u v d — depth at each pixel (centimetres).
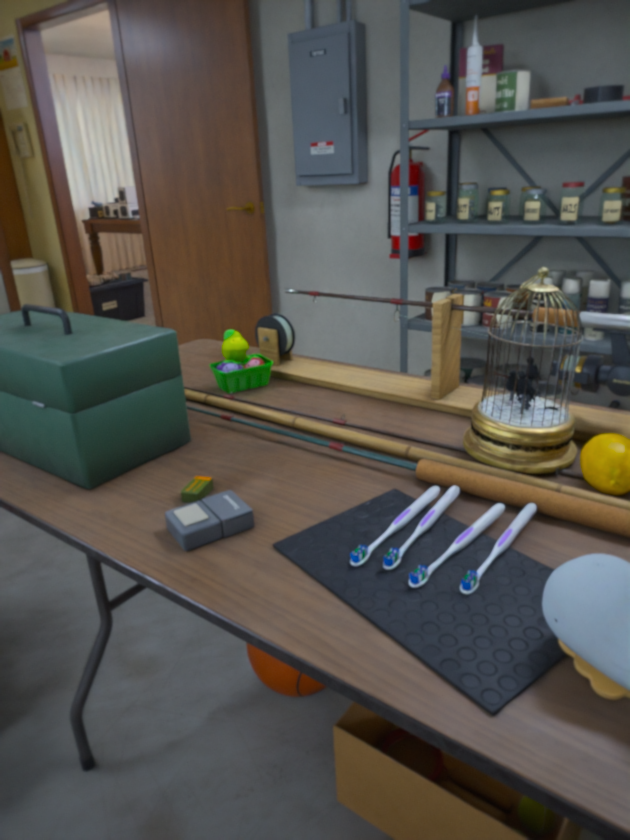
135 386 91.0
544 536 72.2
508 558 67.9
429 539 72.1
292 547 72.0
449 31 245.2
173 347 95.3
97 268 631.8
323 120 279.4
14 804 124.1
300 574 67.8
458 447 93.9
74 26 573.1
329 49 266.4
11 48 416.1
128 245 800.0
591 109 187.6
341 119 273.8
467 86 216.1
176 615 174.4
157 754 133.1
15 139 442.0
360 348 322.9
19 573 196.9
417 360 304.2
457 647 56.0
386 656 56.0
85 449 86.3
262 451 97.6
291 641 58.4
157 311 400.4
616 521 70.4
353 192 295.1
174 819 119.5
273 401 118.1
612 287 239.9
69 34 604.1
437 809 103.5
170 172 347.6
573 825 102.3
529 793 44.7
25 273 448.7
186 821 119.0
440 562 66.9
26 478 93.1
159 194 358.9
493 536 72.7
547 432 83.4
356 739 110.9
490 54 219.6
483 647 55.9
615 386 92.5
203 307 368.0
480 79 214.7
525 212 215.5
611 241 234.8
